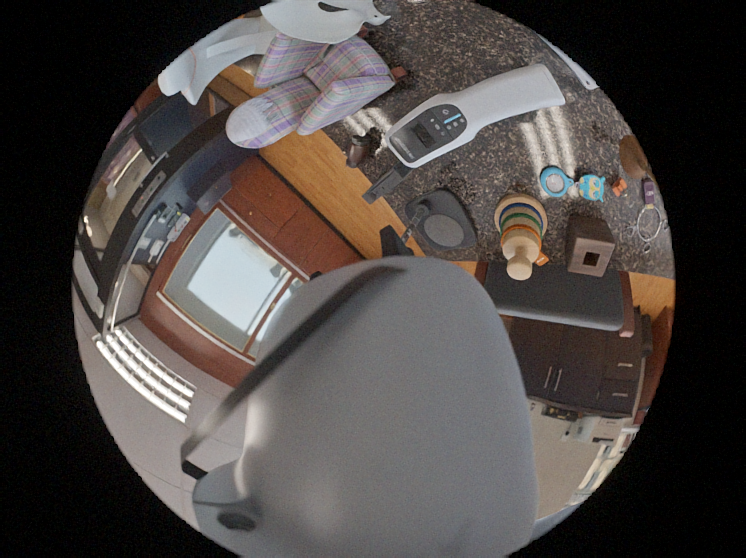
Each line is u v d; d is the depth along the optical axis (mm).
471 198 228
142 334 570
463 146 162
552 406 528
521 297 261
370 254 2319
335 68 81
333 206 1762
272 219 1614
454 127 113
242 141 105
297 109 119
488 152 148
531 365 811
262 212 1532
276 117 109
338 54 61
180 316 1023
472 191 217
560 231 152
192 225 1046
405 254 55
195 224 1068
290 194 1690
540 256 164
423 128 133
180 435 319
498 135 118
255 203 1464
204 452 381
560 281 203
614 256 76
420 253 1690
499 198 195
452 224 283
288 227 1739
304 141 1051
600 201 63
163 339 845
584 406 303
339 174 1277
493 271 337
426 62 72
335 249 2126
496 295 307
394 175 213
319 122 123
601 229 75
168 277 917
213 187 917
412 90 119
